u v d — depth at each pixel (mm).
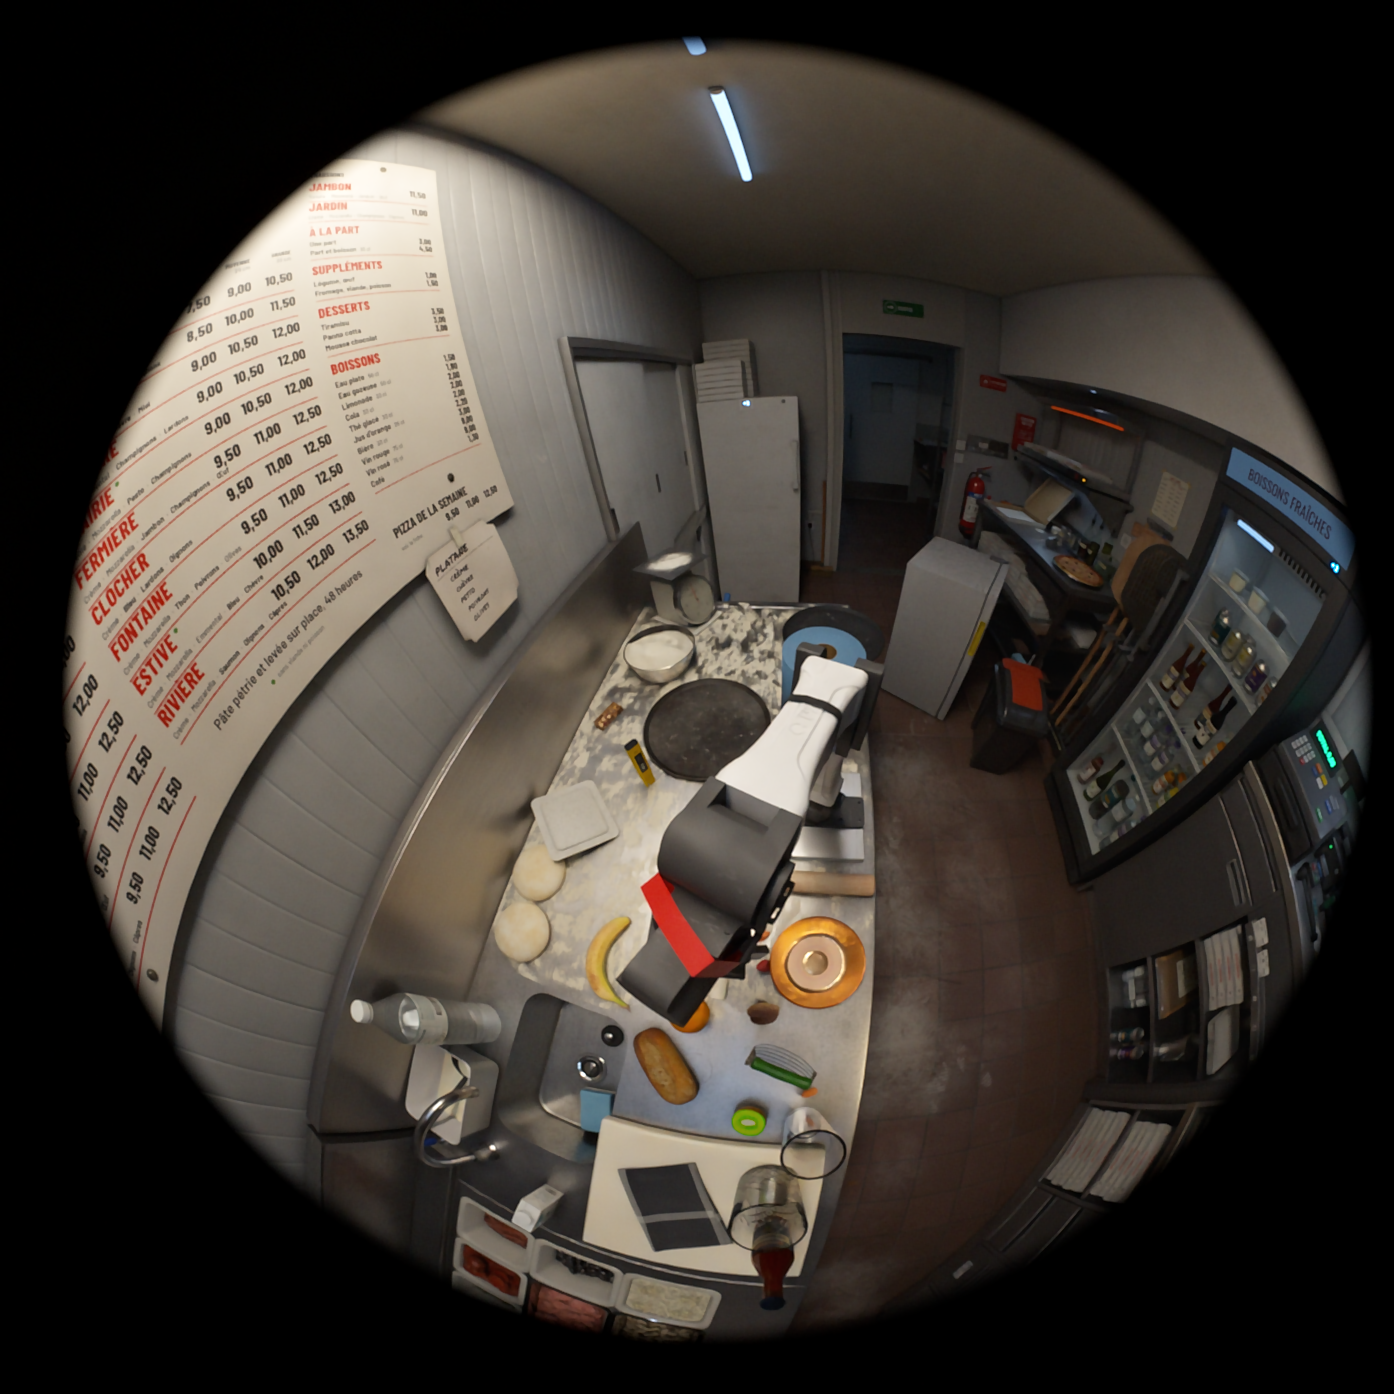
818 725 275
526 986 512
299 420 191
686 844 198
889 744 1846
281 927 201
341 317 158
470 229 244
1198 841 466
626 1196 203
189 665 122
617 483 1122
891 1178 446
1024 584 1756
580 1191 208
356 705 392
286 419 170
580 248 563
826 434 2320
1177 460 633
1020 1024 768
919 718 1937
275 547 223
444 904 491
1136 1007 486
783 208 650
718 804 226
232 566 166
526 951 543
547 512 817
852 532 3796
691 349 1696
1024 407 1670
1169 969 398
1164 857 609
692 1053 429
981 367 1586
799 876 606
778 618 1221
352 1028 222
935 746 1791
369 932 326
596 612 1036
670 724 945
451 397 435
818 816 661
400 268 186
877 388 3480
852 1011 450
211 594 143
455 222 202
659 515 1523
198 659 135
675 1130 323
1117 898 792
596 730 960
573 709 950
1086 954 850
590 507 1008
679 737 912
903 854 1428
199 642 134
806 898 610
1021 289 861
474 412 501
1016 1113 481
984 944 1064
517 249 384
